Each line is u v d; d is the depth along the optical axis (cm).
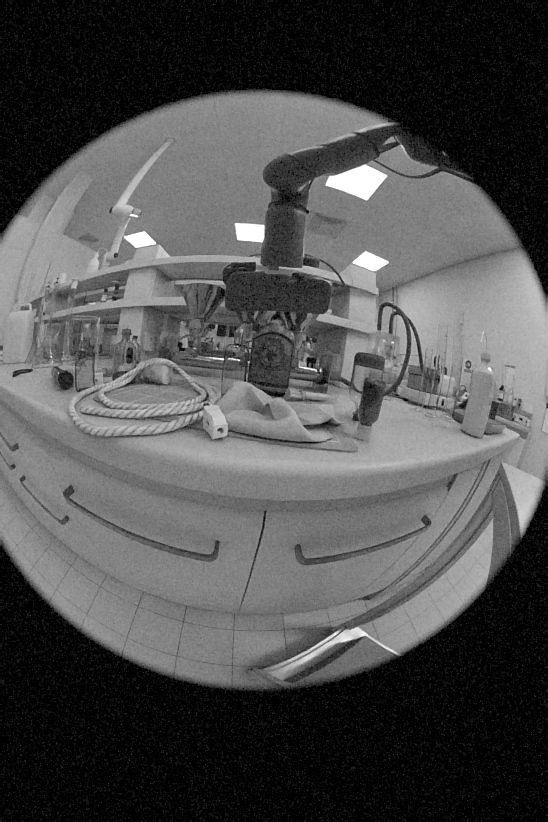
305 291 31.0
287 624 31.5
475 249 75.8
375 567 25.5
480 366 21.7
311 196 148.2
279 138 56.2
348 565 23.7
